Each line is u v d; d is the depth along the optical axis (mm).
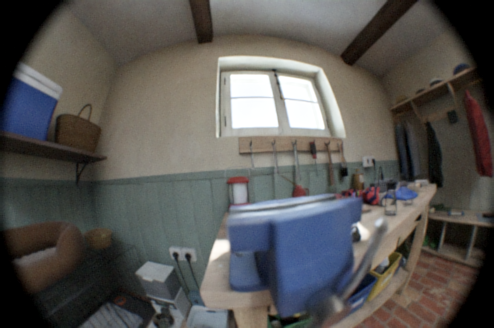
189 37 775
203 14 480
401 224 177
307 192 781
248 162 772
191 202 724
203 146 758
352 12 315
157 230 690
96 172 661
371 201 406
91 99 512
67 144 272
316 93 1021
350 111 876
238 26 742
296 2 412
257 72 986
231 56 819
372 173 848
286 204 158
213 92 784
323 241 89
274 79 980
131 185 692
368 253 56
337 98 873
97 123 671
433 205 437
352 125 864
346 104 879
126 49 568
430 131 453
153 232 686
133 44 561
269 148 760
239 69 996
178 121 755
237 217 118
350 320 238
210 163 754
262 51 848
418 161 662
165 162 735
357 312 264
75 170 451
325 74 886
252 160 713
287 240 90
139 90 742
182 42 803
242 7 513
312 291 71
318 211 102
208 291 138
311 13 494
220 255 259
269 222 102
